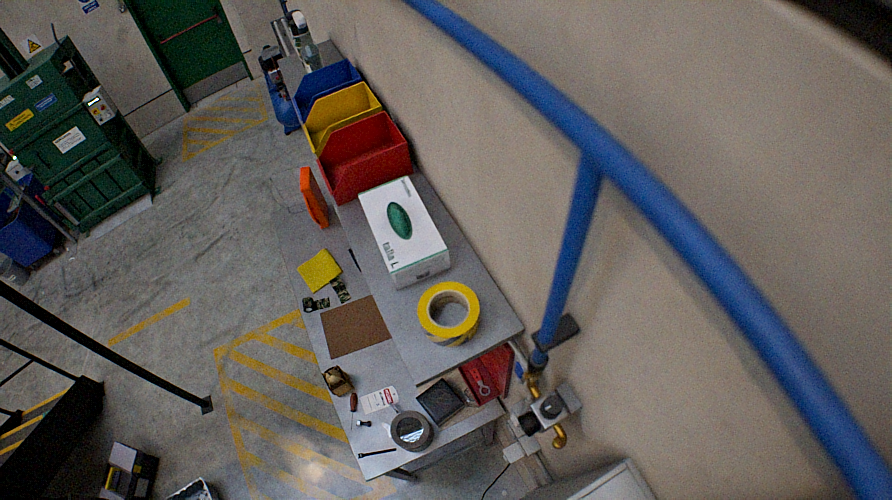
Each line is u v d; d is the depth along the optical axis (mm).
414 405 1514
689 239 210
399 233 881
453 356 785
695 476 391
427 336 802
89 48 3207
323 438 2302
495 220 696
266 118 4133
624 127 301
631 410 499
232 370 2579
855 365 169
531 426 685
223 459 2232
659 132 267
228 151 3898
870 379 160
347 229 977
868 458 127
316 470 2192
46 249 3192
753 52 167
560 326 559
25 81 2162
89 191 3178
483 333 806
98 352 1568
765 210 206
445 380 1558
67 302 3027
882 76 110
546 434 1040
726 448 321
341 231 2001
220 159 3842
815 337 195
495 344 792
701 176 247
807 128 157
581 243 349
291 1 2584
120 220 3520
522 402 1089
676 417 395
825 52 130
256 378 2539
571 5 282
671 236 219
